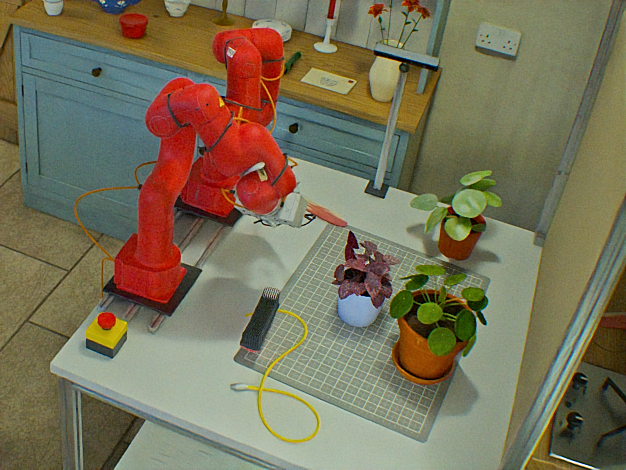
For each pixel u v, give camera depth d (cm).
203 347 187.6
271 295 202.3
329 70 287.1
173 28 306.5
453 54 291.3
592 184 162.8
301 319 195.0
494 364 187.1
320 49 298.5
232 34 197.0
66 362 181.7
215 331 191.8
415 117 265.3
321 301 201.1
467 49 288.0
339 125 274.3
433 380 178.2
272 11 311.8
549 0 265.6
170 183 184.5
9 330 303.6
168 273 192.8
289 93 274.8
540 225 222.7
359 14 297.3
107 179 333.0
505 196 311.1
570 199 192.3
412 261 214.7
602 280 114.2
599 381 172.5
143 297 195.6
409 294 175.2
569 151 208.6
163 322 192.8
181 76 291.3
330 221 225.5
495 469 163.4
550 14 267.9
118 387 177.0
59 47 307.7
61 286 323.9
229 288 203.5
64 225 353.6
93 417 274.4
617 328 186.8
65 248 341.9
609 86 176.9
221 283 204.8
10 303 314.7
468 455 166.2
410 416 173.8
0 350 295.9
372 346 189.9
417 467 163.6
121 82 304.7
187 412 172.6
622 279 201.7
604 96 181.2
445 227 205.0
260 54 192.8
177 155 189.4
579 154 199.8
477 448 167.7
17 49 317.0
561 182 213.5
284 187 172.3
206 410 173.3
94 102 314.3
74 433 194.3
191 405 174.2
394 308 176.6
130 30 295.2
